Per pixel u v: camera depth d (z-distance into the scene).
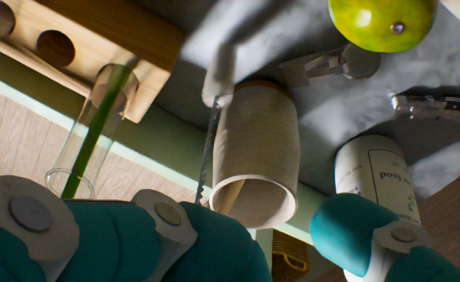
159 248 0.077
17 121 1.536
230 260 0.091
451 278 0.078
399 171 0.357
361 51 0.332
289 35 0.329
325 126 0.393
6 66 0.313
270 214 0.324
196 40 0.340
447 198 1.635
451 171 0.421
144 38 0.296
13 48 0.283
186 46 0.345
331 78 0.354
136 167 1.657
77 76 0.298
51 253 0.052
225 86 0.294
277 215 0.318
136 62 0.286
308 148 0.415
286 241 1.529
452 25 0.303
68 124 0.330
